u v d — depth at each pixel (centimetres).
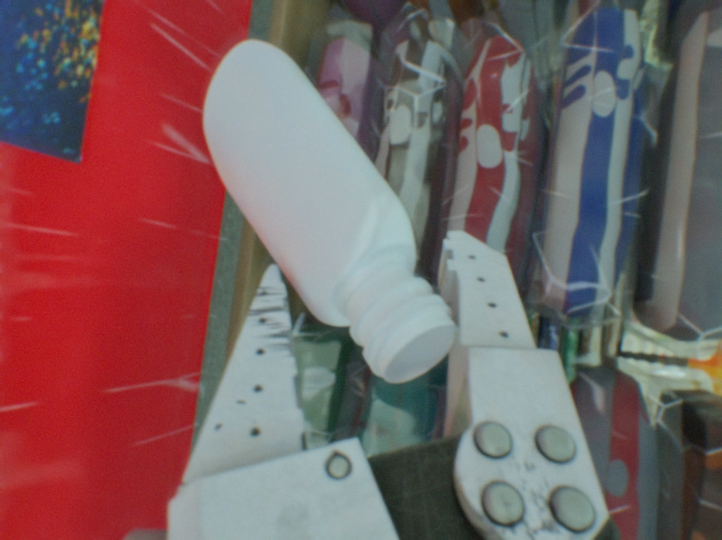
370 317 11.0
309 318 57.2
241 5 44.1
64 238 31.3
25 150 28.6
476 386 8.3
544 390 8.2
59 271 31.2
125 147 34.7
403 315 10.6
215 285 148.5
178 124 38.8
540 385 8.3
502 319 10.9
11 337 28.9
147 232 37.1
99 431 35.1
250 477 7.5
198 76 40.2
